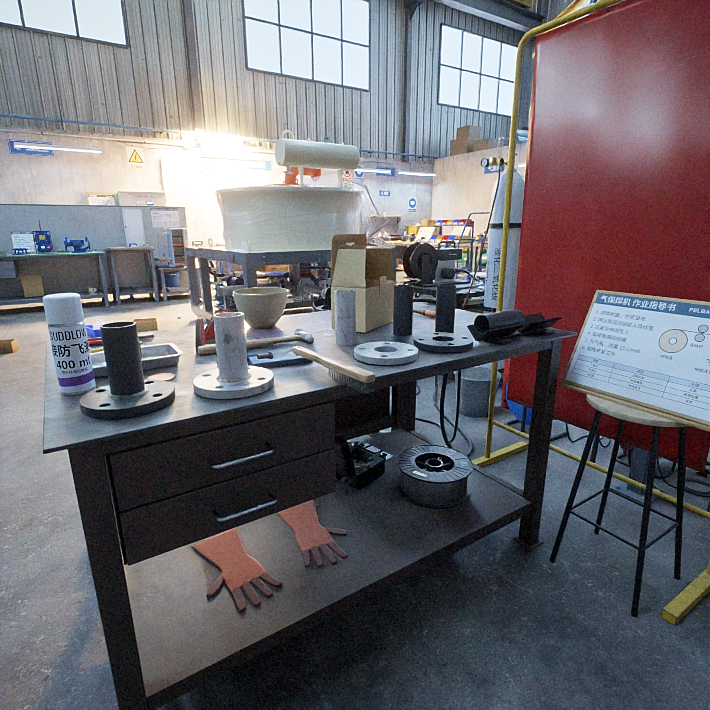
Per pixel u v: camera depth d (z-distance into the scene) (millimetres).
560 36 1586
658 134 1381
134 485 811
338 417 2137
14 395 3132
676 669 1168
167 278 7362
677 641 1246
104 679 1153
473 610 1352
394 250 4618
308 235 4151
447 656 1208
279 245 4137
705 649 1222
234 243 4328
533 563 1538
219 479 899
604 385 1374
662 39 1337
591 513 1802
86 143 8006
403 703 1090
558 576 1480
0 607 1376
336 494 1627
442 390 2029
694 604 1350
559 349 1437
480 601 1384
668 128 1357
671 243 1399
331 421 1017
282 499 993
